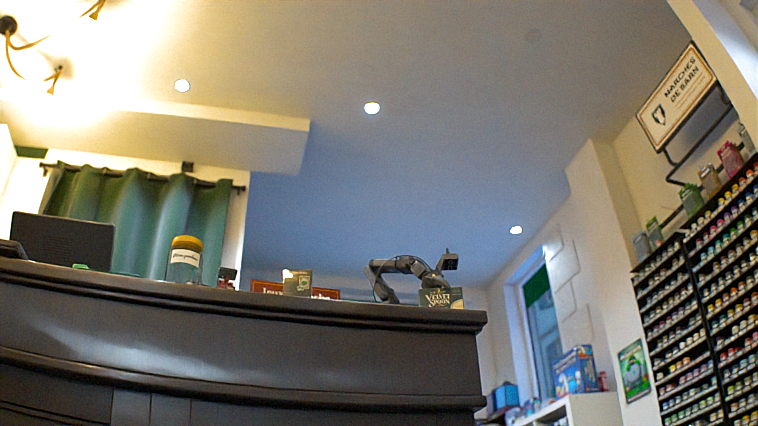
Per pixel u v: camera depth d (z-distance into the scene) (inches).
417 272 56.82
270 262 164.20
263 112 112.70
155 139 112.12
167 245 102.41
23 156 108.03
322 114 114.15
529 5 91.80
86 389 38.61
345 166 128.59
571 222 138.75
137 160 116.56
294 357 44.52
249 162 120.36
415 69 104.77
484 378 165.49
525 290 169.19
